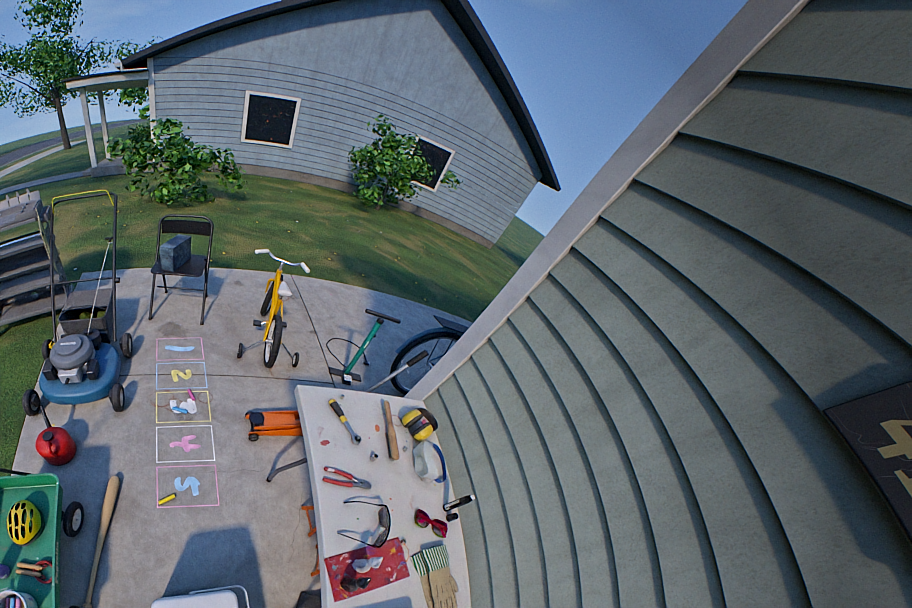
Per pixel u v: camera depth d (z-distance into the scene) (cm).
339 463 92.7
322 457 93.3
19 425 182.8
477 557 80.7
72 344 159.5
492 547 73.8
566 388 41.5
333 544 83.8
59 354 158.7
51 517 137.7
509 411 64.8
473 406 80.8
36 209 124.3
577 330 32.5
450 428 95.3
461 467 90.6
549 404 48.8
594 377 31.6
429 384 102.6
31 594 125.4
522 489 62.4
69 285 218.2
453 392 90.6
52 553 121.7
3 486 141.0
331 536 84.6
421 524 85.6
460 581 78.6
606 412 30.5
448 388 92.9
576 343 34.1
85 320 174.5
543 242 29.8
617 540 28.5
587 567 36.6
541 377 49.7
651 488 19.9
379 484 90.3
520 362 56.1
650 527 20.1
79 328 181.2
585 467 39.0
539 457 55.1
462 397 86.4
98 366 172.4
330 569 81.1
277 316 166.1
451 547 82.7
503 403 66.8
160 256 163.6
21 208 136.3
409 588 78.7
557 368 42.9
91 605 144.6
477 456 81.9
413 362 111.6
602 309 23.0
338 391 102.8
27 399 168.9
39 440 158.6
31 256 178.8
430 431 89.2
